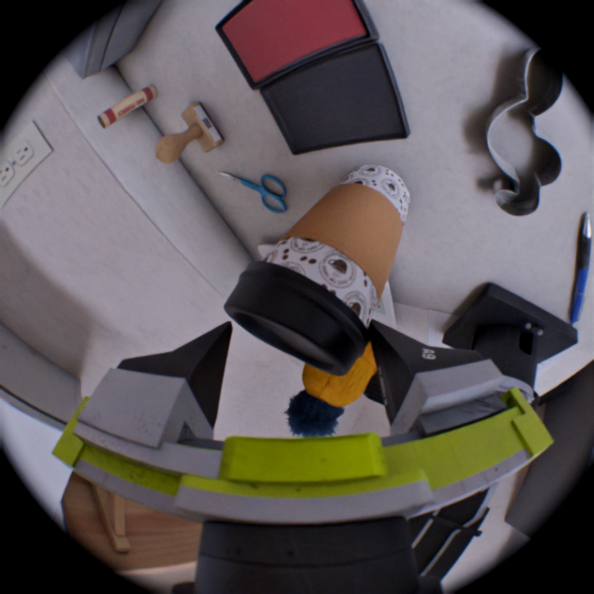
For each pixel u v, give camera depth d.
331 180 0.206
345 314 0.103
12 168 0.107
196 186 0.336
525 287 0.156
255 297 0.104
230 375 0.502
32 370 0.149
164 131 0.258
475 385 0.061
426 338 0.342
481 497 0.101
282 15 0.078
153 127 0.249
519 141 0.081
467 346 0.261
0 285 0.130
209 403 0.087
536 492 0.411
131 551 0.126
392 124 0.128
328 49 0.098
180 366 0.078
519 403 0.057
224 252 0.409
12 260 0.144
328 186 0.215
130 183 0.253
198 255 0.370
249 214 0.337
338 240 0.118
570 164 0.063
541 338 0.160
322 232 0.121
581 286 0.098
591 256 0.083
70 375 0.226
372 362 0.417
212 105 0.187
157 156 0.183
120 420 0.050
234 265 0.433
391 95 0.110
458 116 0.097
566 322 0.137
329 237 0.119
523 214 0.101
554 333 0.143
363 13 0.062
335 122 0.149
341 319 0.101
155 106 0.217
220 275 0.413
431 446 0.055
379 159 0.161
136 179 0.258
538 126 0.064
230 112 0.187
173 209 0.317
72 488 0.154
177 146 0.186
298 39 0.092
